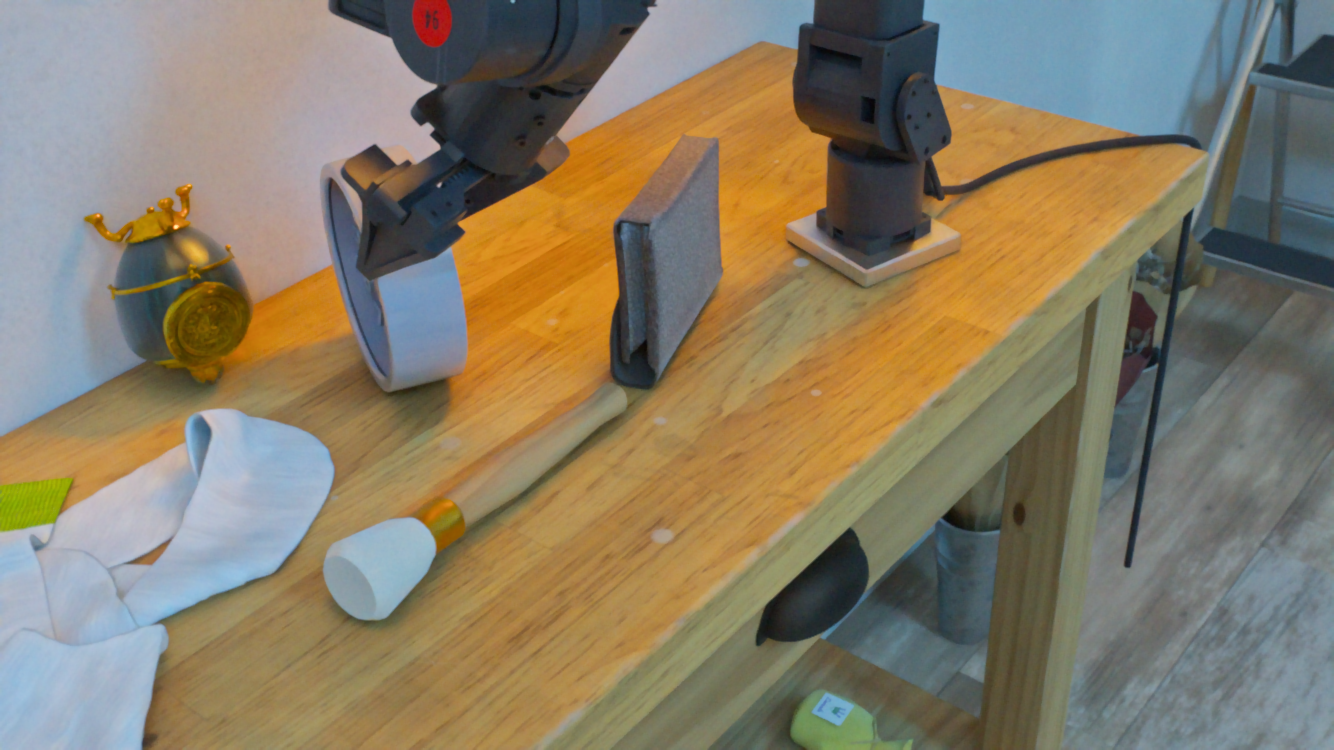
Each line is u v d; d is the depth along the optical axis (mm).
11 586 711
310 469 788
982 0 1592
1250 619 1803
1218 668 1738
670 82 1212
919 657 1772
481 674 660
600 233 1000
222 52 868
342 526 750
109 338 871
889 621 1825
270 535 740
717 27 1237
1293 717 1671
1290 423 2131
